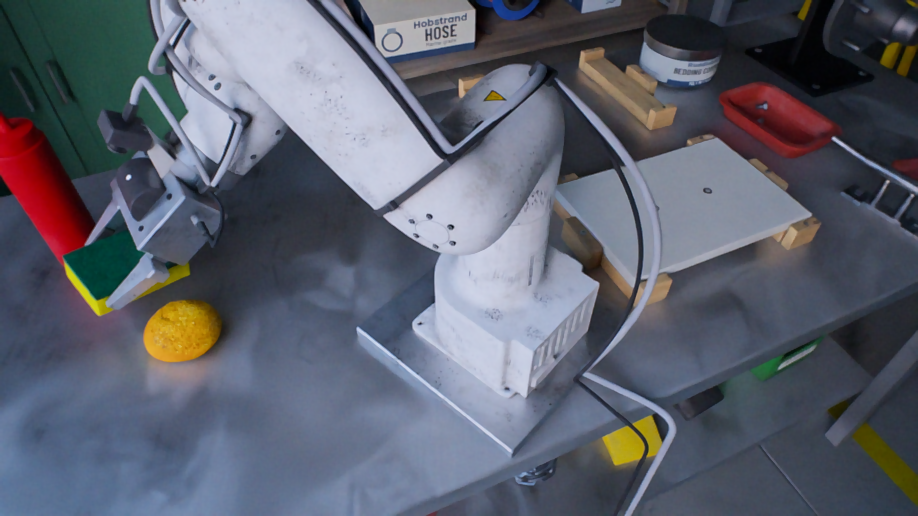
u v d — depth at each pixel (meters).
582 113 0.429
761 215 0.715
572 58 2.544
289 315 0.654
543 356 0.543
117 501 0.512
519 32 2.169
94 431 0.558
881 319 1.579
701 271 0.699
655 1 2.889
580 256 0.703
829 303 0.665
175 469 0.533
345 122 0.340
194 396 0.584
